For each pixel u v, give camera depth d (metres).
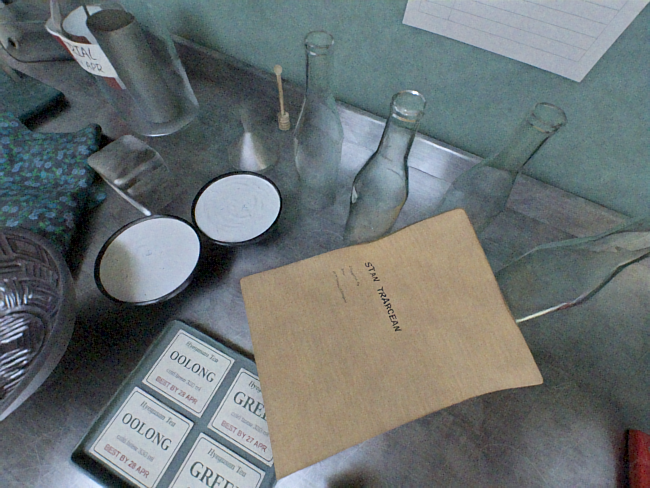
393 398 0.305
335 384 0.302
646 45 0.253
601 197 0.379
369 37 0.360
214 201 0.364
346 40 0.377
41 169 0.410
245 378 0.304
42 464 0.265
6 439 0.272
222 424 0.284
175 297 0.346
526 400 0.317
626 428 0.310
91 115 0.483
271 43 0.435
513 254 0.406
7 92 0.474
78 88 0.513
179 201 0.412
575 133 0.334
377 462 0.282
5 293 0.294
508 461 0.289
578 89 0.301
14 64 0.534
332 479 0.273
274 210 0.364
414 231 0.315
